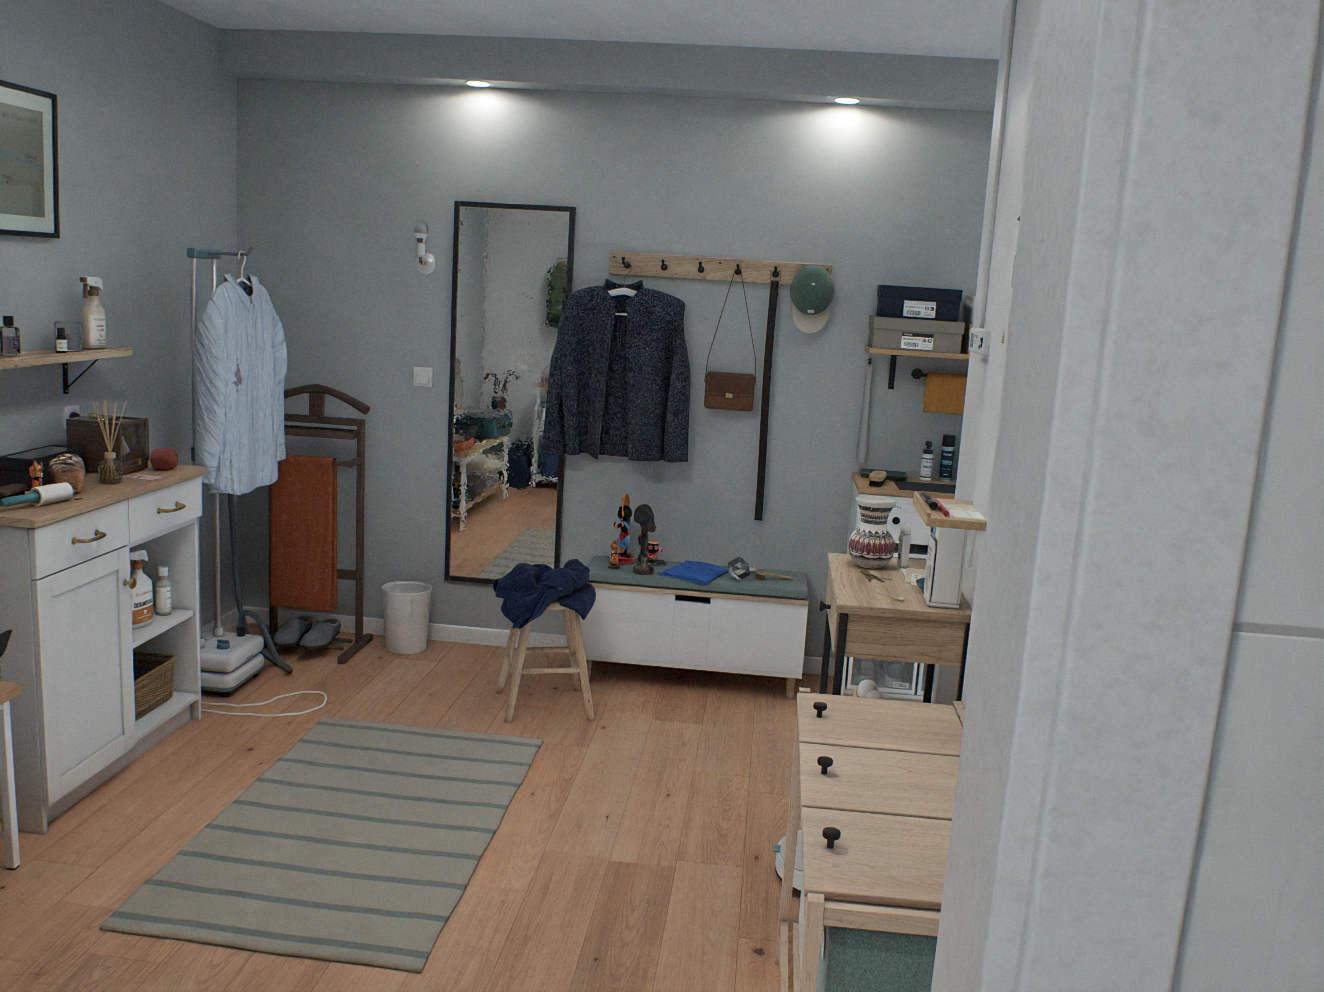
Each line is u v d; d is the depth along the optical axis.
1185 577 0.394
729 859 3.236
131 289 4.033
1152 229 0.375
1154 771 0.408
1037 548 0.411
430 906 2.876
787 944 2.611
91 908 2.771
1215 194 0.371
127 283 4.004
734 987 2.636
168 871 2.951
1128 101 0.376
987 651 0.484
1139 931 0.419
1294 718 0.408
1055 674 0.417
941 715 2.498
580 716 4.238
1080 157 0.388
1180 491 0.389
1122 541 0.394
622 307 4.634
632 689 4.555
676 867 3.173
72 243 3.666
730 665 4.518
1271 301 0.375
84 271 3.745
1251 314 0.377
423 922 2.802
